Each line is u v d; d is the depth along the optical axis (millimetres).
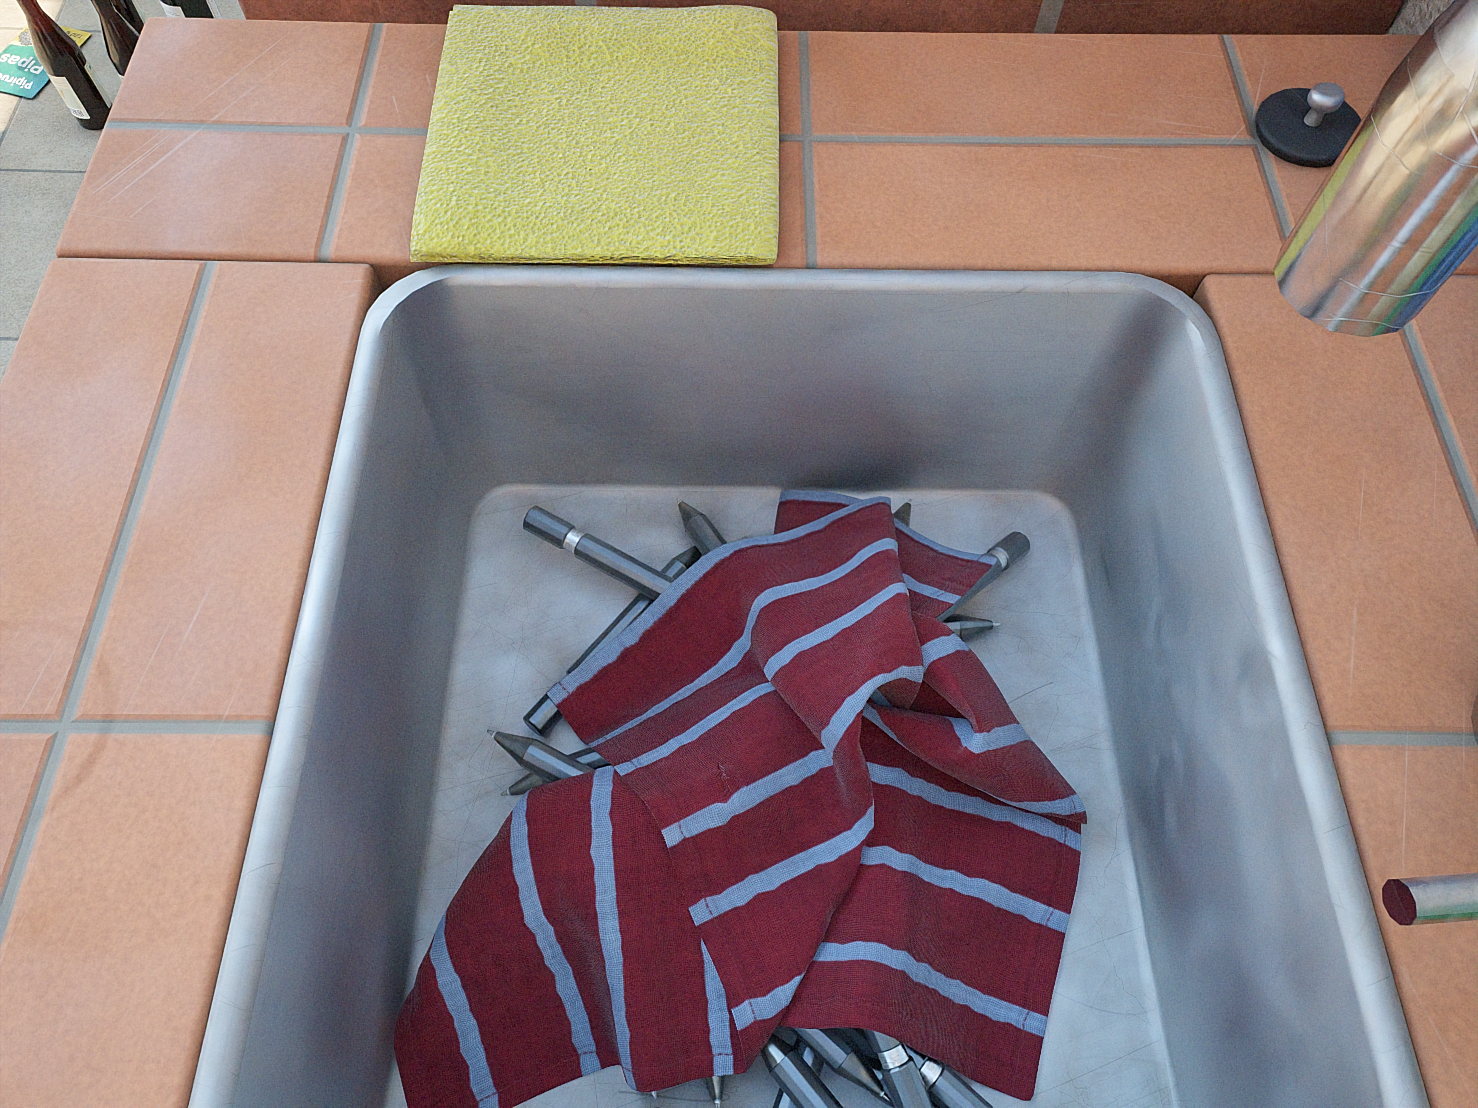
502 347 478
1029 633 543
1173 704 447
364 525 402
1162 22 576
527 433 536
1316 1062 341
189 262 446
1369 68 512
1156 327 454
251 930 320
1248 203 470
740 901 446
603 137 472
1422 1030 314
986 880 470
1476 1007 317
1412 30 563
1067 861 481
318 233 455
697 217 450
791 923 442
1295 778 353
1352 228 153
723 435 536
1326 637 372
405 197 465
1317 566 385
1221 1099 404
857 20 575
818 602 489
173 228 455
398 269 453
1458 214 144
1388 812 344
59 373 418
